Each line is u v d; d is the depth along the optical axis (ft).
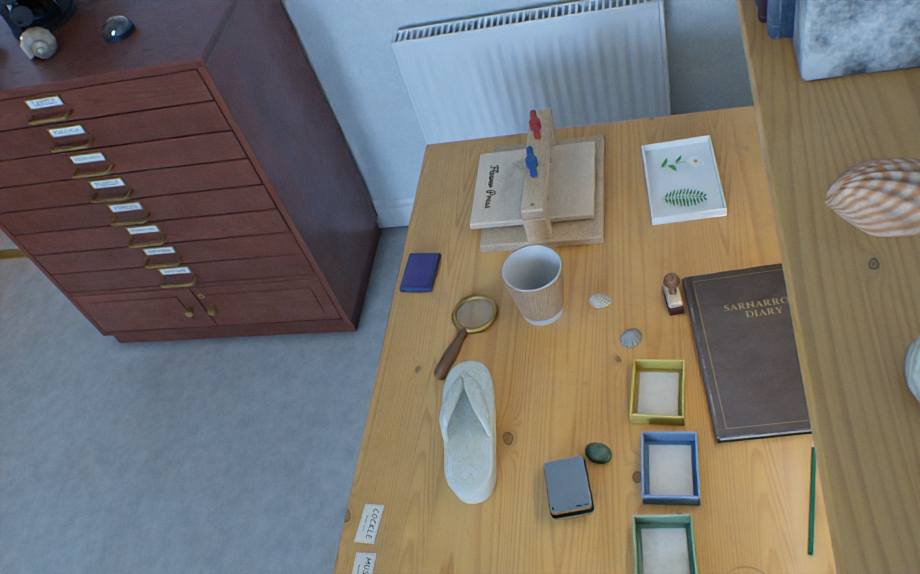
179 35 5.970
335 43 7.317
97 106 6.188
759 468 3.653
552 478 3.765
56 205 7.169
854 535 1.512
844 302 1.839
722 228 4.609
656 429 3.908
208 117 6.127
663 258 4.579
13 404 8.790
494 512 3.847
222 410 7.968
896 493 1.541
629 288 4.503
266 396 7.938
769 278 4.244
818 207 2.034
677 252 4.580
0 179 6.996
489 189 5.140
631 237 4.742
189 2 6.293
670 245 4.627
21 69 6.294
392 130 8.025
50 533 7.539
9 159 6.811
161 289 7.978
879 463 1.586
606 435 3.956
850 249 1.928
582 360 4.275
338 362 7.982
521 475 3.935
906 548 1.475
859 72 2.287
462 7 6.868
